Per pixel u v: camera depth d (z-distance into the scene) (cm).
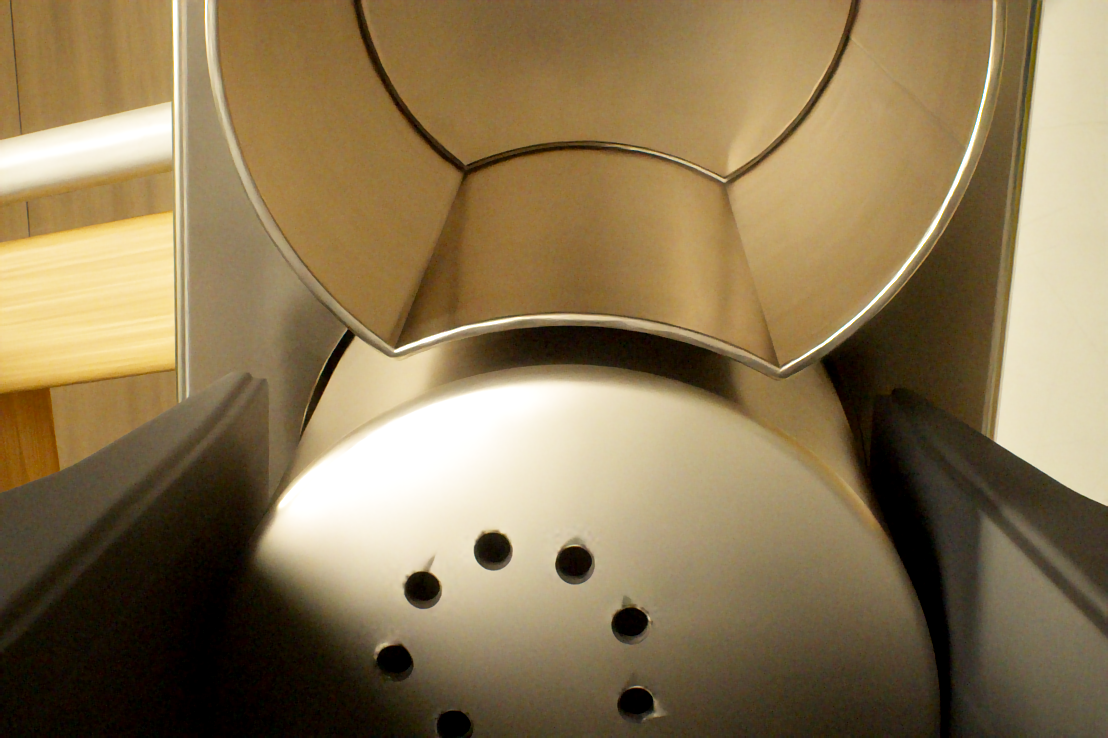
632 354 10.5
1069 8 34.8
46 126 145.4
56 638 8.5
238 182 13.7
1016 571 9.6
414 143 14.8
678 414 10.1
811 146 14.2
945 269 13.7
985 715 10.1
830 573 10.3
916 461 11.6
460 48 15.1
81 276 48.5
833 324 10.4
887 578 10.3
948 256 13.6
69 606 8.7
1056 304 35.2
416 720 10.4
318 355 14.0
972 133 9.9
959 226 13.6
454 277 11.6
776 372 10.3
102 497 9.9
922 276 13.7
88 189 143.7
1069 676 8.8
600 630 10.2
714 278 11.7
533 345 10.7
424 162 14.6
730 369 10.9
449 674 10.3
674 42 15.0
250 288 13.9
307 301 13.9
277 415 14.2
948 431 11.8
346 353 13.7
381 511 10.2
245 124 10.3
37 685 8.2
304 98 12.1
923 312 13.8
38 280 49.3
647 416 10.1
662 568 10.2
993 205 13.5
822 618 10.3
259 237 13.8
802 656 10.3
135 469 10.5
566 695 10.3
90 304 48.4
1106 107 34.6
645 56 15.1
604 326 10.3
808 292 11.2
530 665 10.3
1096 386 35.0
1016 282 35.6
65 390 145.9
